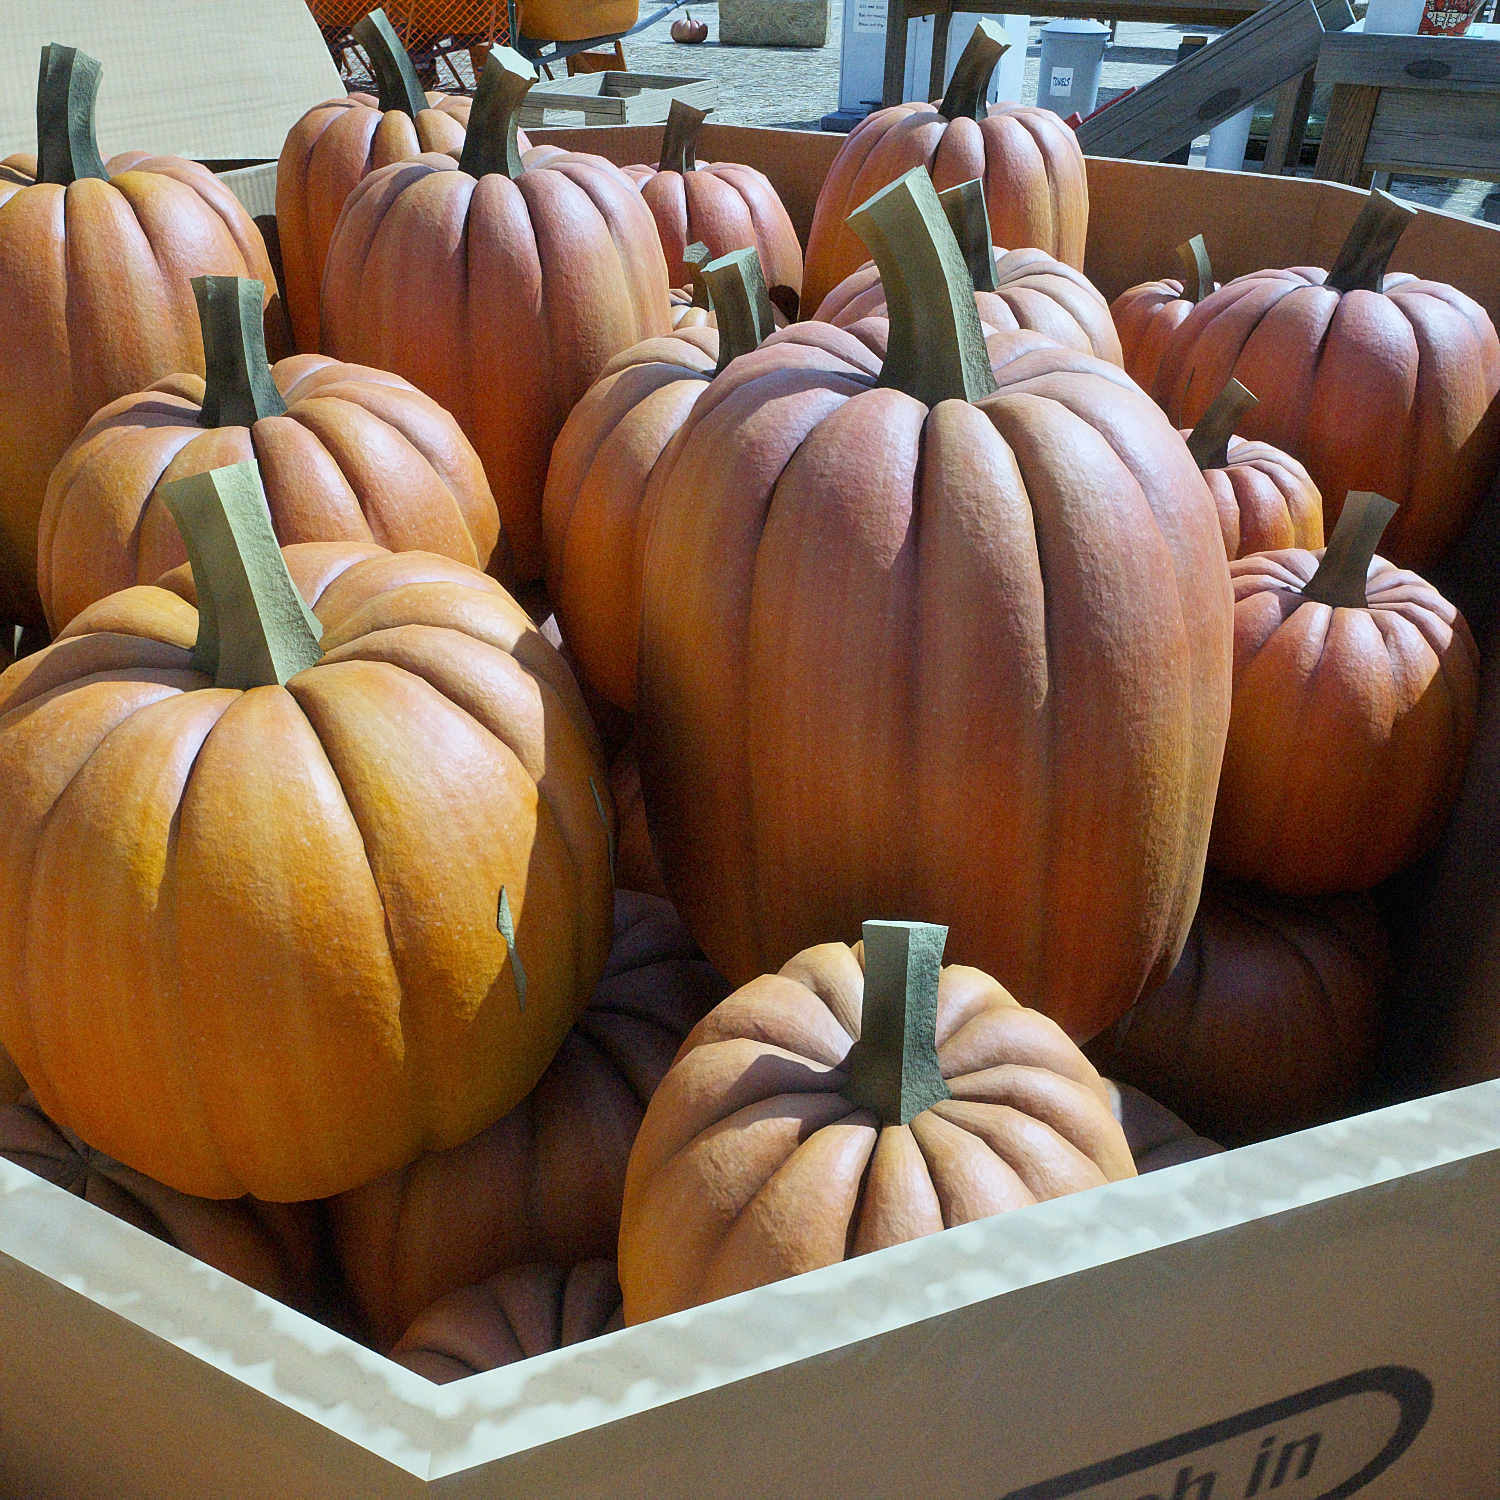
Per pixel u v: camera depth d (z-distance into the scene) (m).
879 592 0.403
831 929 0.455
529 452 0.788
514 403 0.772
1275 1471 0.275
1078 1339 0.224
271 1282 0.503
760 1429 0.205
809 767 0.425
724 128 1.265
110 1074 0.392
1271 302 0.819
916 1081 0.341
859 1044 0.357
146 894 0.368
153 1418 0.218
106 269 0.700
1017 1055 0.355
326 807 0.376
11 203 0.696
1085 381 0.446
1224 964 0.600
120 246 0.703
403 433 0.618
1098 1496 0.255
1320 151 2.156
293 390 0.644
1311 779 0.563
